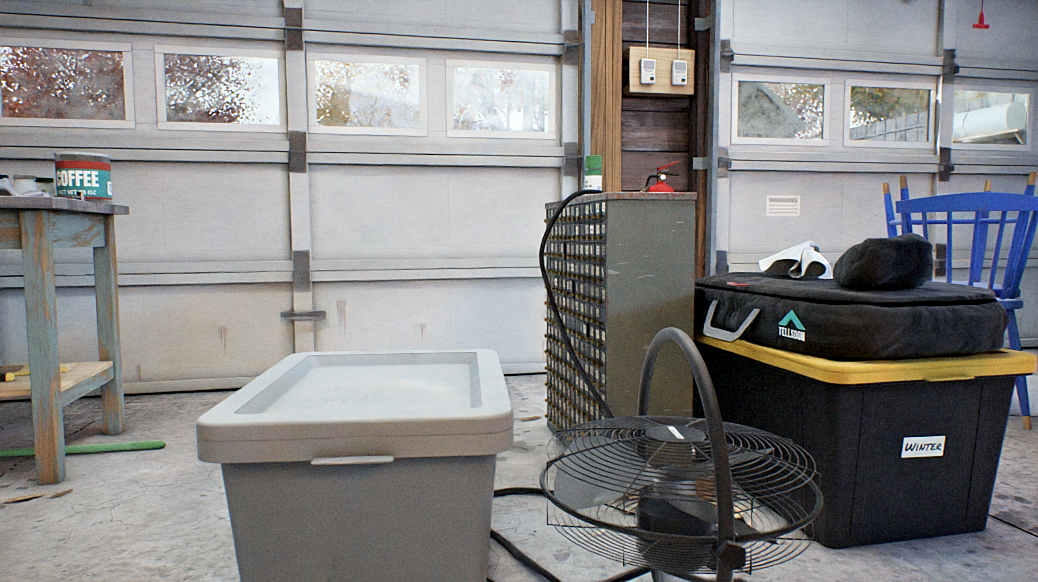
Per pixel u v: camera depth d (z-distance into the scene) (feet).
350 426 3.057
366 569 3.283
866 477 4.766
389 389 3.973
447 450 3.101
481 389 3.633
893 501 4.858
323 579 3.273
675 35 11.508
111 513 5.548
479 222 10.637
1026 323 13.108
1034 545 4.873
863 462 4.739
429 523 3.270
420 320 10.550
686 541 3.050
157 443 7.201
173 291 9.748
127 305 9.628
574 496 3.799
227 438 3.017
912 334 4.534
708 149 11.229
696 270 11.569
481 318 10.758
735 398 5.880
